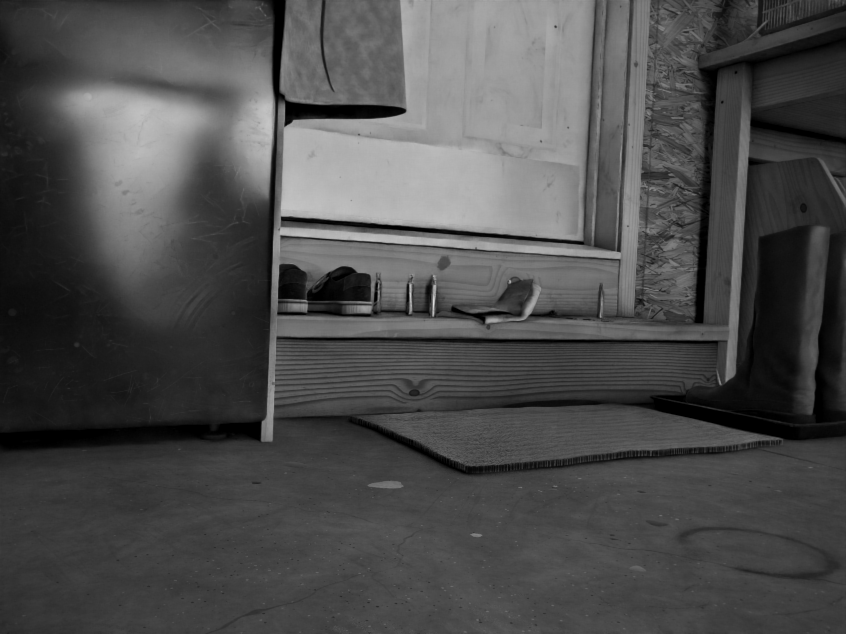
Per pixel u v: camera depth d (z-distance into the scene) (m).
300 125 1.759
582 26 2.106
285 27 1.132
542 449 1.167
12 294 0.944
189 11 1.022
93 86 0.974
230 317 1.068
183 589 0.603
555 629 0.561
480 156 1.979
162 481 0.915
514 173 2.028
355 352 1.424
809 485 1.038
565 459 1.086
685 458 1.178
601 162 2.102
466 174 1.962
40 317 0.960
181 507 0.816
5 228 0.937
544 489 0.956
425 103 1.897
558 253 1.935
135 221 1.005
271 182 1.085
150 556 0.670
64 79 0.958
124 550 0.682
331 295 1.470
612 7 2.077
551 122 2.073
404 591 0.618
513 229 2.036
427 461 1.081
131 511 0.795
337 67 1.207
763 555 0.744
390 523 0.793
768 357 1.447
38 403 0.964
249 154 1.068
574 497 0.925
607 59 2.090
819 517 0.885
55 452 1.037
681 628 0.572
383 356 1.450
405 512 0.833
